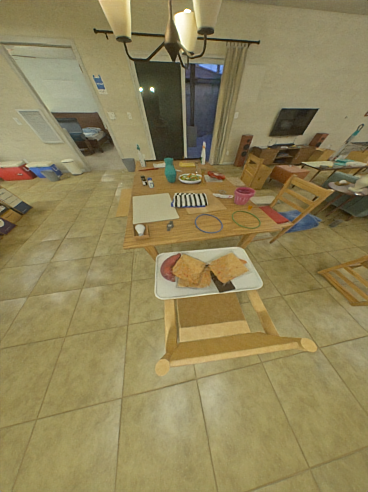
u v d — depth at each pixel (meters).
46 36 1.825
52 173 2.862
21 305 1.128
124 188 2.745
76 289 1.230
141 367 0.863
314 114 3.088
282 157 3.583
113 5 0.523
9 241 1.660
